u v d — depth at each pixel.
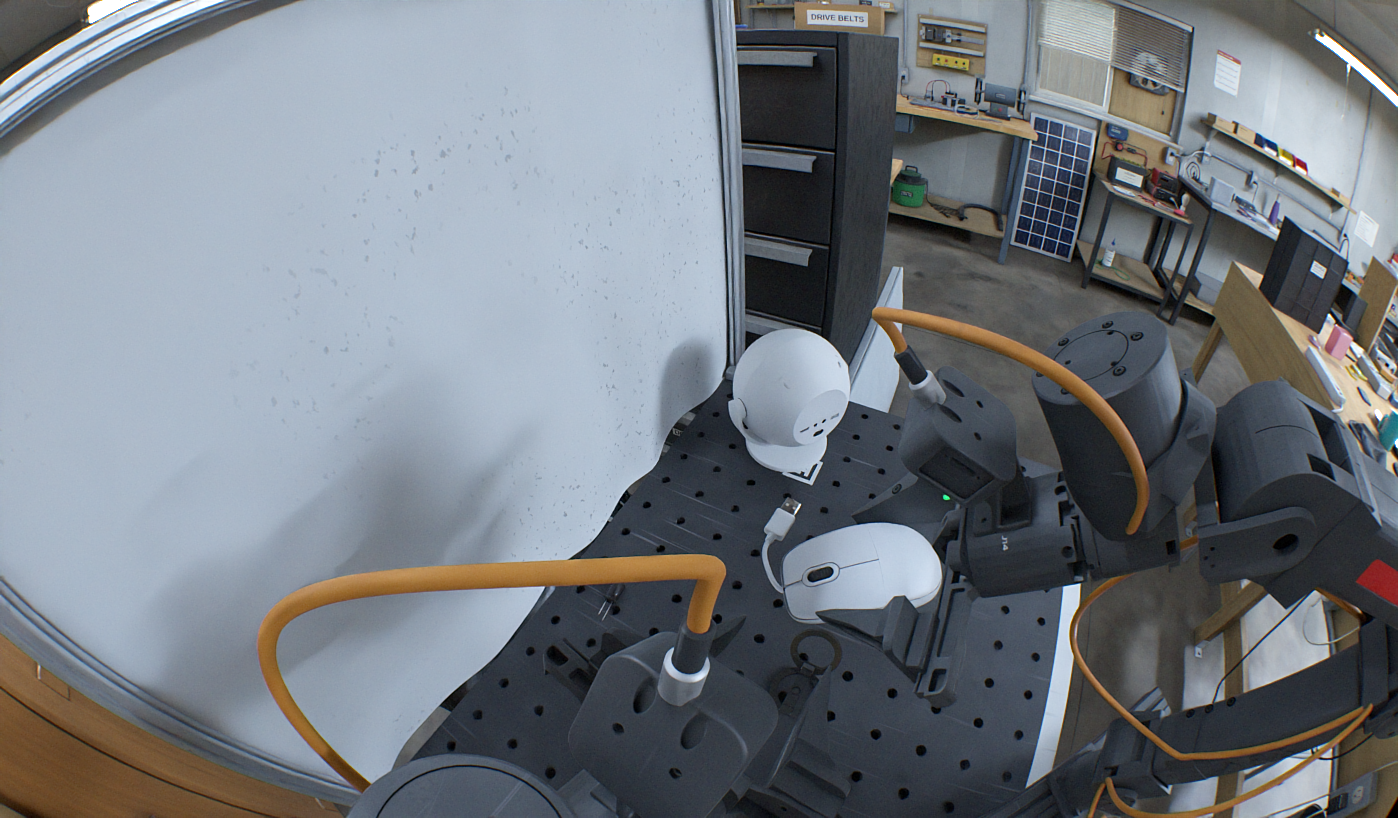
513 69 0.315
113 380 0.150
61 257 0.106
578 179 0.428
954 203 3.117
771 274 0.926
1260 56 0.975
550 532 0.562
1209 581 0.105
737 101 0.566
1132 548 0.138
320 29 0.186
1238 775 0.373
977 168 2.948
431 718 1.098
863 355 1.299
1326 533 0.059
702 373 0.778
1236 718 0.126
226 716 0.217
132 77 0.107
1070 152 2.401
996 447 0.172
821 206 0.783
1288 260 0.686
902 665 0.189
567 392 0.500
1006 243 2.632
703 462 0.713
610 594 0.549
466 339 0.380
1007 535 0.187
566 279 0.450
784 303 0.951
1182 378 0.128
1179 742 0.162
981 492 0.171
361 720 0.357
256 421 0.241
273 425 0.252
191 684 0.194
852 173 0.771
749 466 0.699
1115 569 0.147
